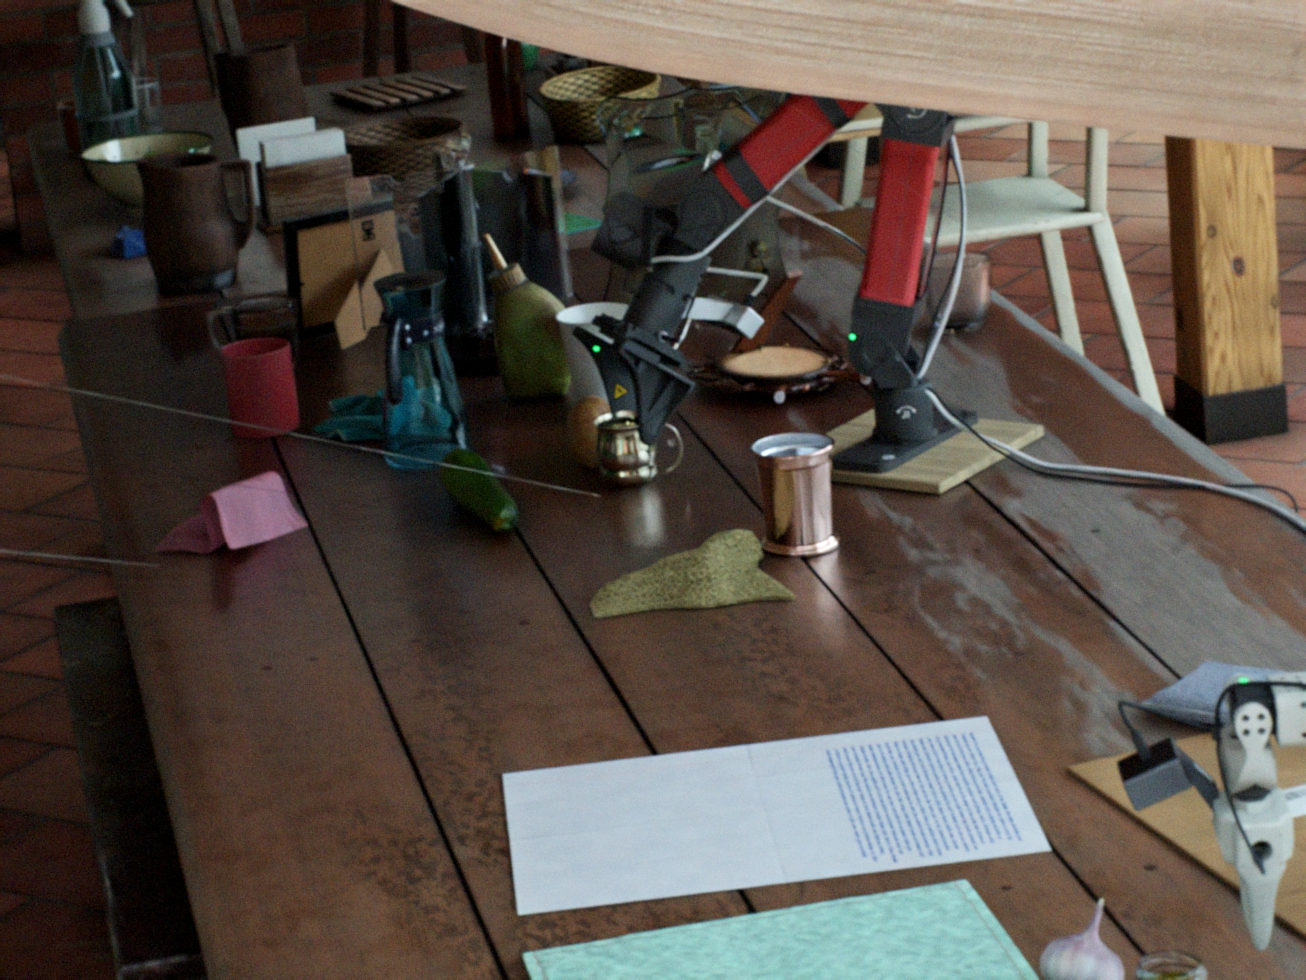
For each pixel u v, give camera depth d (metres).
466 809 3.008
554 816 2.971
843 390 4.107
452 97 6.101
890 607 3.388
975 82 0.837
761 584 3.467
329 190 5.251
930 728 3.078
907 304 3.765
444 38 8.905
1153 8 0.817
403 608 3.520
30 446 7.164
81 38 5.662
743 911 2.758
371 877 2.889
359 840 2.966
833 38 0.824
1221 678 3.055
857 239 4.791
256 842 2.983
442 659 3.368
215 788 3.108
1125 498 3.631
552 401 4.177
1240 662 3.162
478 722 3.201
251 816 3.039
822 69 0.833
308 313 4.555
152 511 3.911
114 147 5.510
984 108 0.847
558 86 5.777
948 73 0.834
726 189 3.754
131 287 4.993
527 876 2.857
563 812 2.977
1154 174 8.491
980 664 3.220
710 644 3.336
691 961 2.671
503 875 2.868
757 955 2.670
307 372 4.409
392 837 2.965
